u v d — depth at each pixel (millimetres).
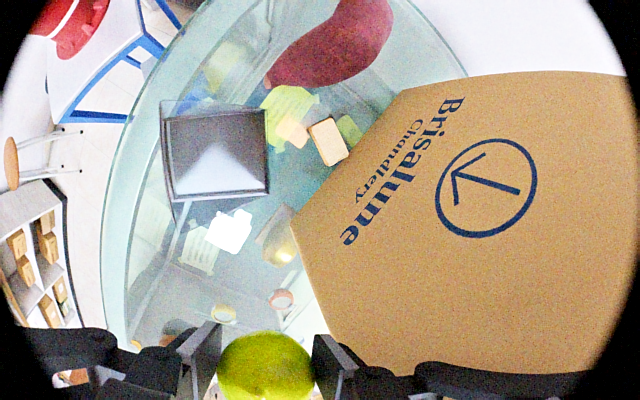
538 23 77
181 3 640
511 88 82
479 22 165
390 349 63
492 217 65
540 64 128
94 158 732
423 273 78
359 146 221
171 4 623
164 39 706
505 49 169
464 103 119
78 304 799
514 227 53
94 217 811
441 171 106
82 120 241
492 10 126
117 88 684
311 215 206
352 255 124
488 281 51
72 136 602
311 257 155
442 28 234
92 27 113
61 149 568
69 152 615
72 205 702
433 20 230
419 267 82
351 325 87
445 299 62
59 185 610
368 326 80
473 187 81
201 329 53
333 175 225
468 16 171
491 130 87
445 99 143
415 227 99
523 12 85
